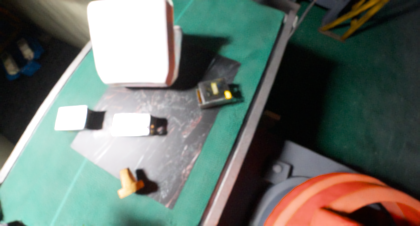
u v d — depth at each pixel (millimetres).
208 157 319
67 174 305
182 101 353
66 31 1042
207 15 430
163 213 288
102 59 282
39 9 839
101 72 291
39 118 345
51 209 282
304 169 498
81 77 373
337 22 1285
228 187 306
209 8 439
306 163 504
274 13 436
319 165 502
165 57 282
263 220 399
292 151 516
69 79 371
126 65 287
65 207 285
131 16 255
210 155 320
